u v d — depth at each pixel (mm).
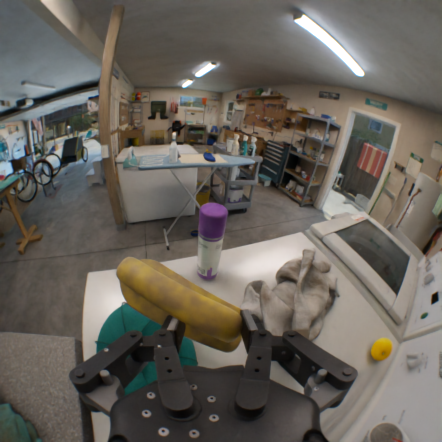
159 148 1746
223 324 104
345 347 245
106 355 52
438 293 194
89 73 1734
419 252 743
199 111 6110
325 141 2338
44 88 1240
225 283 382
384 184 1638
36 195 1984
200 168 3887
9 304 488
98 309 257
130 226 1825
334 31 562
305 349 69
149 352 76
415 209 987
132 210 1744
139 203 1736
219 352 247
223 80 3719
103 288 302
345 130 2088
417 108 796
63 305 833
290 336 84
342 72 1292
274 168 3375
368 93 1431
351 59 837
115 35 562
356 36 479
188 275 385
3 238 927
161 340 79
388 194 1641
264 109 3810
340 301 356
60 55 666
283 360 80
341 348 245
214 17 781
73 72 1340
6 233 1015
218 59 2096
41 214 1608
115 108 2447
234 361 235
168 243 1710
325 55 1066
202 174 3551
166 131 6106
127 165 1065
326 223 636
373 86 1155
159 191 1763
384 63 579
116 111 2573
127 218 1771
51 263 1086
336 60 1061
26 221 1375
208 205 305
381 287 357
